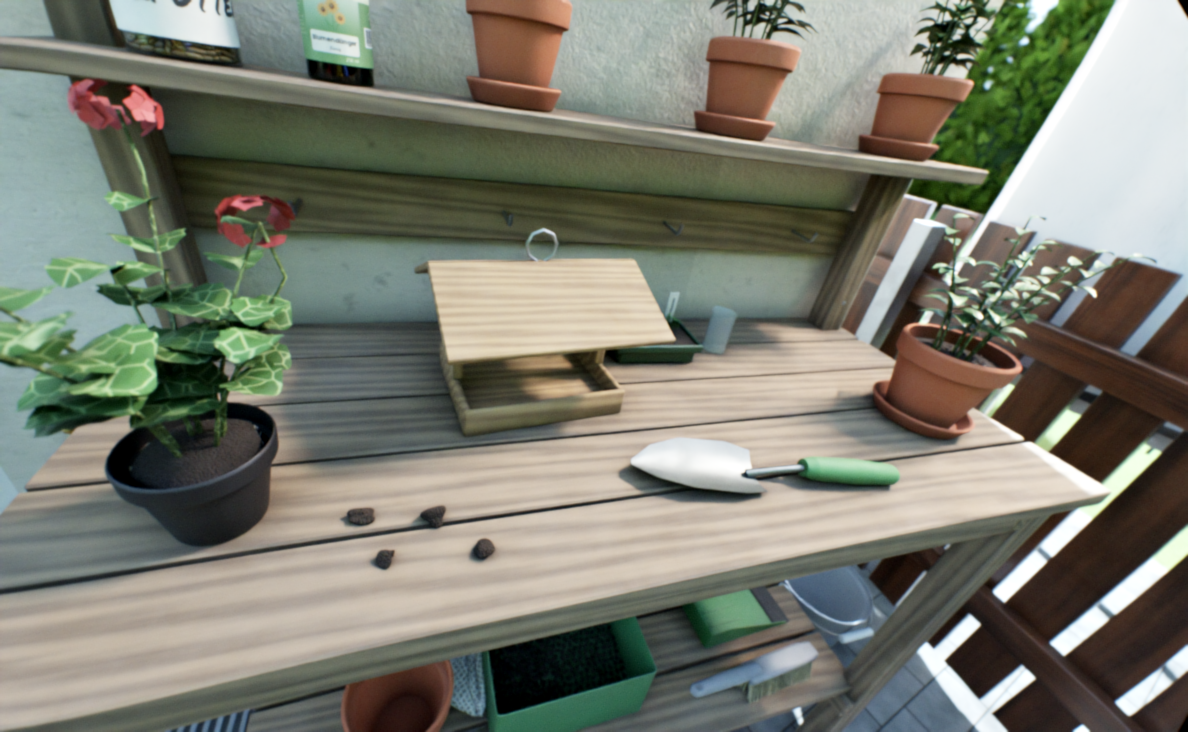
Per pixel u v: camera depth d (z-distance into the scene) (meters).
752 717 0.832
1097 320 0.912
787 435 0.609
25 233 0.548
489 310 0.468
